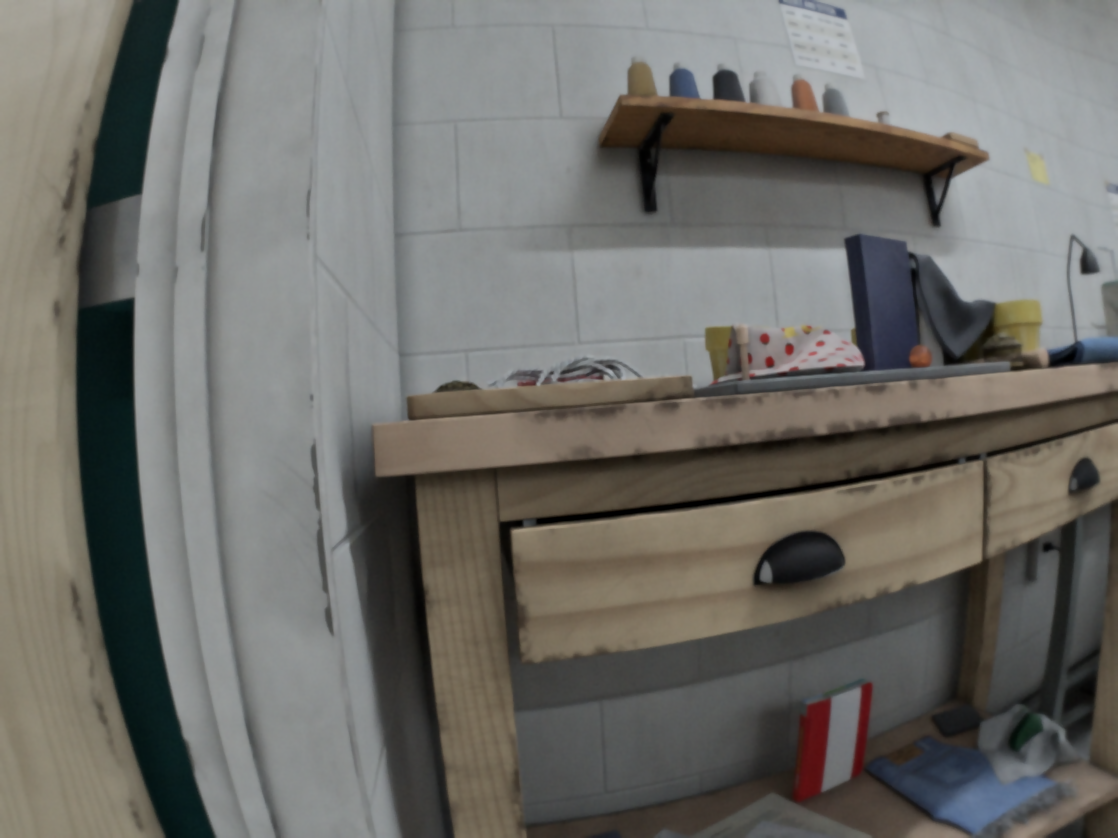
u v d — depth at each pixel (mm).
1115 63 1465
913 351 689
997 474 590
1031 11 1401
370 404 701
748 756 1146
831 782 994
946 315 790
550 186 1137
